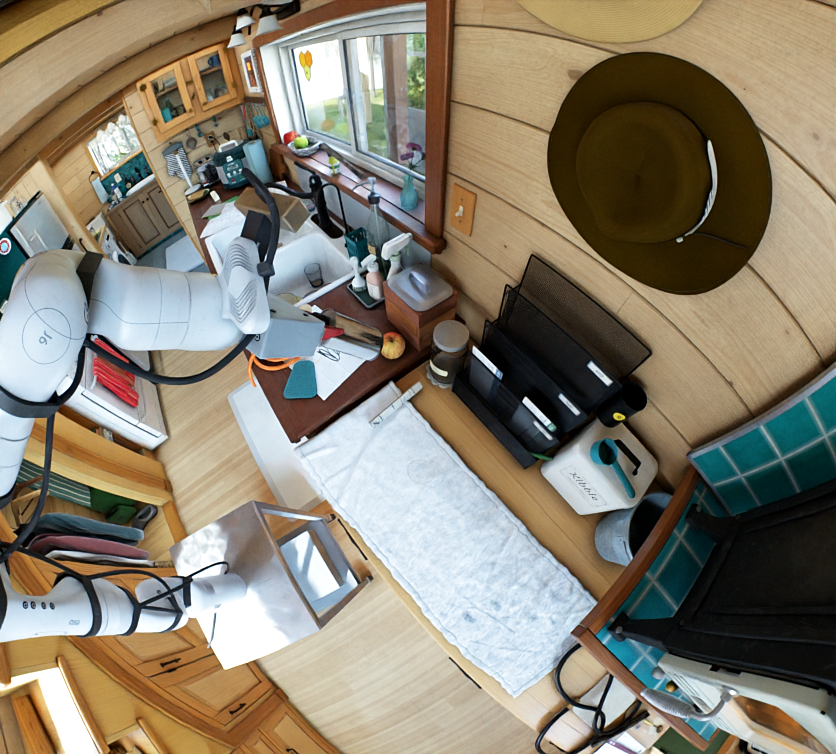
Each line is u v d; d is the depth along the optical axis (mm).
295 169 1317
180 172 1461
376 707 969
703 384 377
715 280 261
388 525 679
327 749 752
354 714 938
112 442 1160
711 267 264
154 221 2528
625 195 273
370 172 968
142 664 461
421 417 809
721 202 210
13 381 72
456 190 602
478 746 814
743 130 125
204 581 488
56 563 137
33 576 265
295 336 290
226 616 564
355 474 736
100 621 158
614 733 324
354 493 715
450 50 345
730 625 145
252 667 986
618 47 175
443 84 409
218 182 1577
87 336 161
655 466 521
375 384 832
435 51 358
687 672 148
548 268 546
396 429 797
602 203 288
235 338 260
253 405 1769
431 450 768
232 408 1766
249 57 817
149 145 1155
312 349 326
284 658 1082
